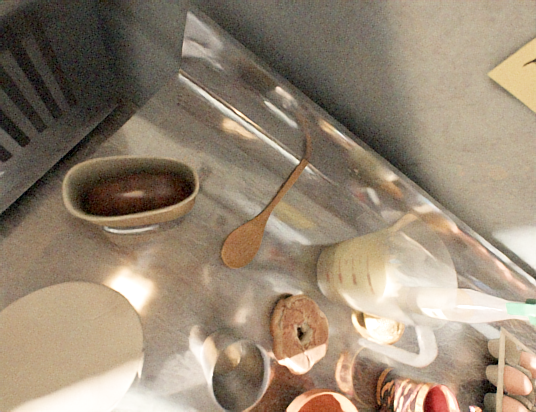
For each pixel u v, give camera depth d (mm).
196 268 322
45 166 399
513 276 452
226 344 243
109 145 321
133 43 455
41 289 251
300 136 396
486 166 349
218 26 318
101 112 448
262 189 393
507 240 447
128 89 585
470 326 499
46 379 236
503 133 304
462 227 411
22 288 251
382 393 357
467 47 252
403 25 261
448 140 342
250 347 287
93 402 244
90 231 287
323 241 413
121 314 272
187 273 317
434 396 353
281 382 326
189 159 359
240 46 324
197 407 283
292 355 314
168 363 283
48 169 410
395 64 294
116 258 290
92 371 250
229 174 377
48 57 289
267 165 409
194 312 308
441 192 423
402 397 331
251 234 355
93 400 244
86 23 308
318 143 392
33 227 268
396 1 248
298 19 300
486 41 243
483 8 225
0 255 252
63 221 280
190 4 345
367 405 365
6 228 394
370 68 310
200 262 326
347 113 377
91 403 243
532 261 463
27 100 297
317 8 282
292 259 381
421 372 420
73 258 274
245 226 350
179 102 377
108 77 407
